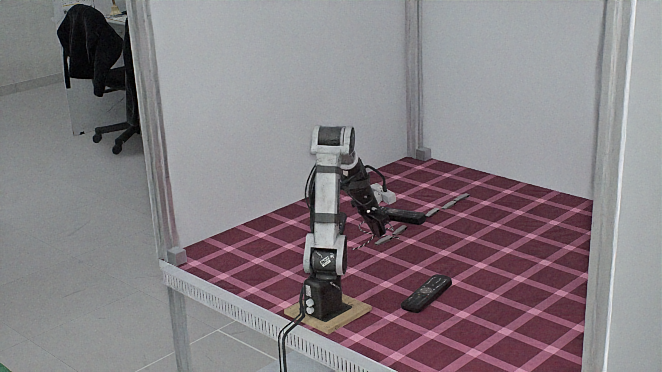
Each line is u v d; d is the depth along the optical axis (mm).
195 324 3559
